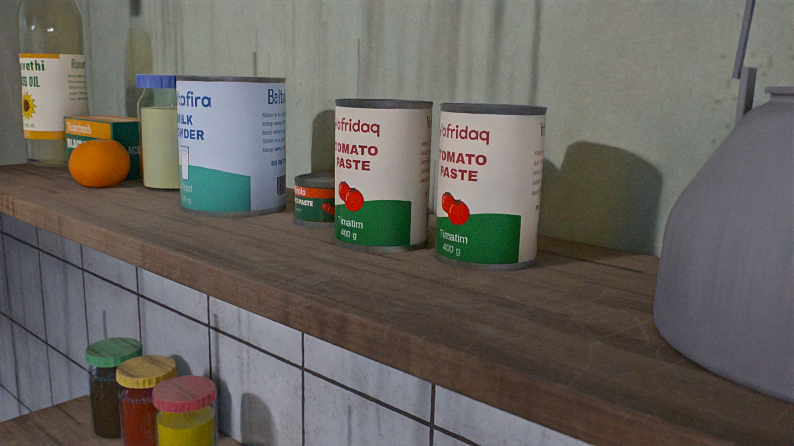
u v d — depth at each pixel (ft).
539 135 1.502
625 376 0.982
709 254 0.980
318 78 2.454
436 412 2.258
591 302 1.315
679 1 1.596
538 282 1.439
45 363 4.598
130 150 2.647
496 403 1.019
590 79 1.772
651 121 1.681
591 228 1.828
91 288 3.926
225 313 3.019
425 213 1.699
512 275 1.486
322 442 2.686
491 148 1.460
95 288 3.890
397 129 1.591
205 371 3.202
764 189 0.938
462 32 2.016
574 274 1.506
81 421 3.204
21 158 4.451
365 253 1.640
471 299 1.315
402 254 1.640
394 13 2.178
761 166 0.960
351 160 1.625
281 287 1.357
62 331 4.313
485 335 1.129
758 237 0.914
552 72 1.841
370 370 2.443
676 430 0.840
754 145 0.993
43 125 2.860
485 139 1.458
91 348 3.038
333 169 2.466
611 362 1.031
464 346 1.080
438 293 1.346
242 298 1.423
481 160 1.470
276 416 2.869
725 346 0.955
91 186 2.443
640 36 1.670
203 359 3.199
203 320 3.151
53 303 4.349
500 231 1.497
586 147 1.806
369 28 2.258
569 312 1.254
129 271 3.578
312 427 2.715
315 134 2.505
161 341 3.449
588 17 1.752
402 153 1.607
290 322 1.325
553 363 1.022
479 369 1.032
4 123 4.576
